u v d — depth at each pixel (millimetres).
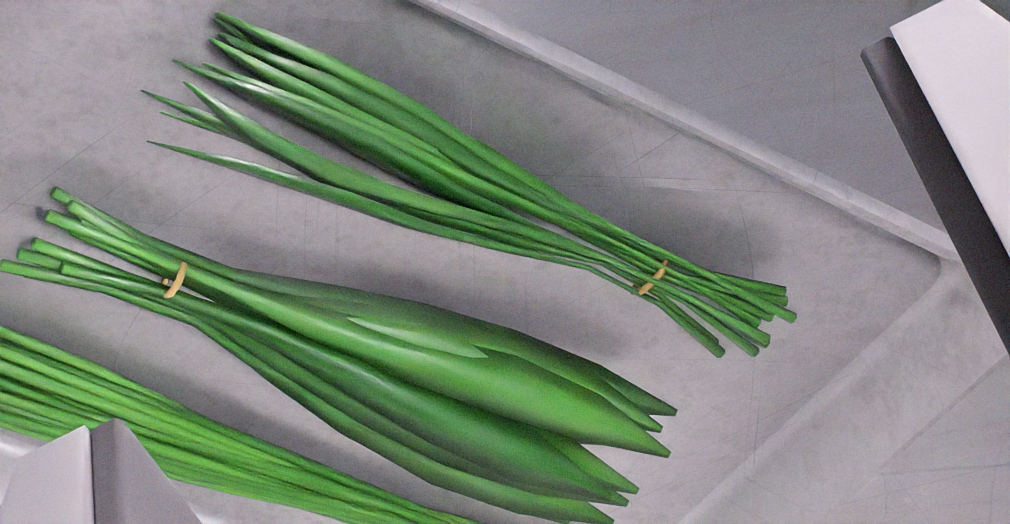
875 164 798
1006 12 763
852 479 858
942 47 143
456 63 757
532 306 825
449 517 883
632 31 755
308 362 807
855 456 856
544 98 768
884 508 907
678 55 763
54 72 746
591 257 804
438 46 752
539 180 776
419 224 776
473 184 769
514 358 823
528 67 760
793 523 872
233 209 787
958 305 830
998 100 137
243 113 762
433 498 882
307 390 816
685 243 813
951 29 144
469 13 713
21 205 779
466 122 772
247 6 736
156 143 745
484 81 762
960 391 832
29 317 810
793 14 756
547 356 829
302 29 743
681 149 786
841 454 860
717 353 829
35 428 815
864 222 813
